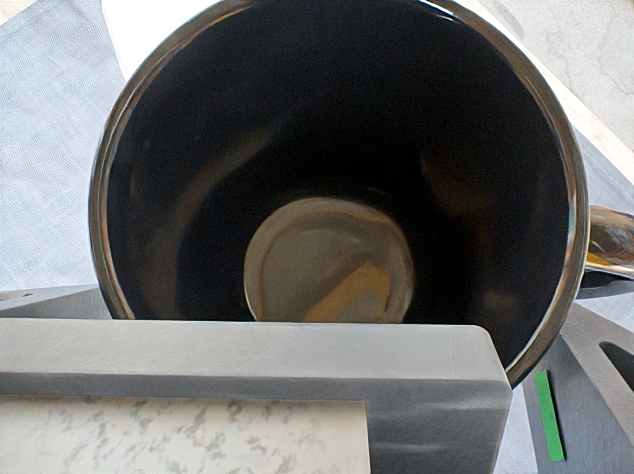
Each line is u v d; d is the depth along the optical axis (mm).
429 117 126
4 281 188
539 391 96
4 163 198
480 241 132
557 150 90
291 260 183
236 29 98
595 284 137
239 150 143
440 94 115
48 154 198
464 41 96
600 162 199
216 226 164
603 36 1199
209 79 105
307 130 151
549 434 92
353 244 184
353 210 187
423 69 111
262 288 181
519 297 96
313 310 179
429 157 143
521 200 105
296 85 125
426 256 179
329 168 181
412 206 178
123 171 91
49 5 212
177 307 111
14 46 208
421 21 98
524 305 91
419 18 97
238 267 180
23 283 188
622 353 86
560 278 85
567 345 86
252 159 154
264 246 184
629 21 1207
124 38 156
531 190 100
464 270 145
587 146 200
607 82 1174
